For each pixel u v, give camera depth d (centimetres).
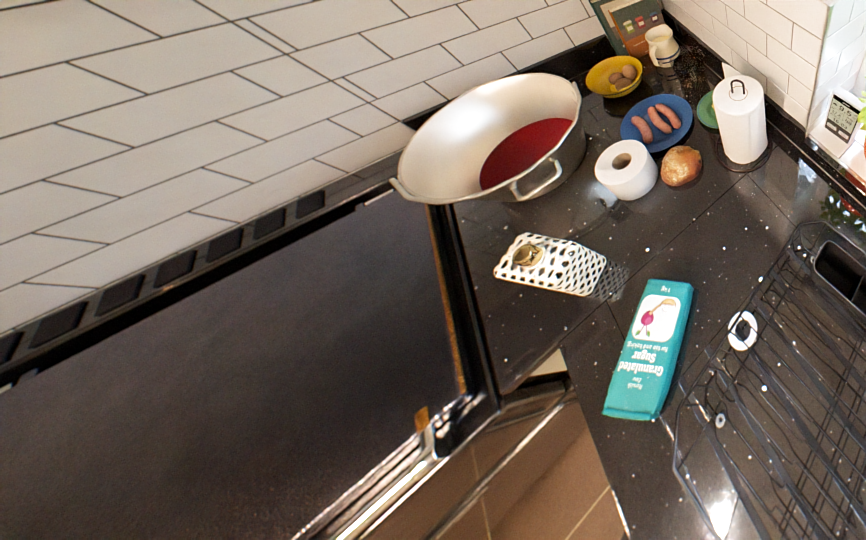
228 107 52.4
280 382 45.7
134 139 47.6
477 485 60.9
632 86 87.4
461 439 45.0
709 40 91.5
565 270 49.5
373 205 63.5
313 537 38.9
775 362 52.4
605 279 59.4
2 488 38.3
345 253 57.4
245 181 58.4
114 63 43.4
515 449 65.0
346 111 63.3
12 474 39.0
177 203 53.9
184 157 51.9
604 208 68.6
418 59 67.0
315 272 55.2
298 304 52.0
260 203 61.3
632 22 93.8
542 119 80.5
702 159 78.3
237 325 49.8
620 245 63.6
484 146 72.2
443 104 74.4
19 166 42.5
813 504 42.5
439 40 67.9
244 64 51.2
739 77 67.6
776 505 40.8
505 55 79.0
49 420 42.1
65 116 42.9
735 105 62.1
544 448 75.8
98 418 42.5
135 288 51.3
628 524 40.6
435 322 51.3
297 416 43.5
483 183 68.1
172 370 46.0
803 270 62.2
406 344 49.3
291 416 43.5
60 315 48.5
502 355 51.2
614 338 53.5
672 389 49.5
